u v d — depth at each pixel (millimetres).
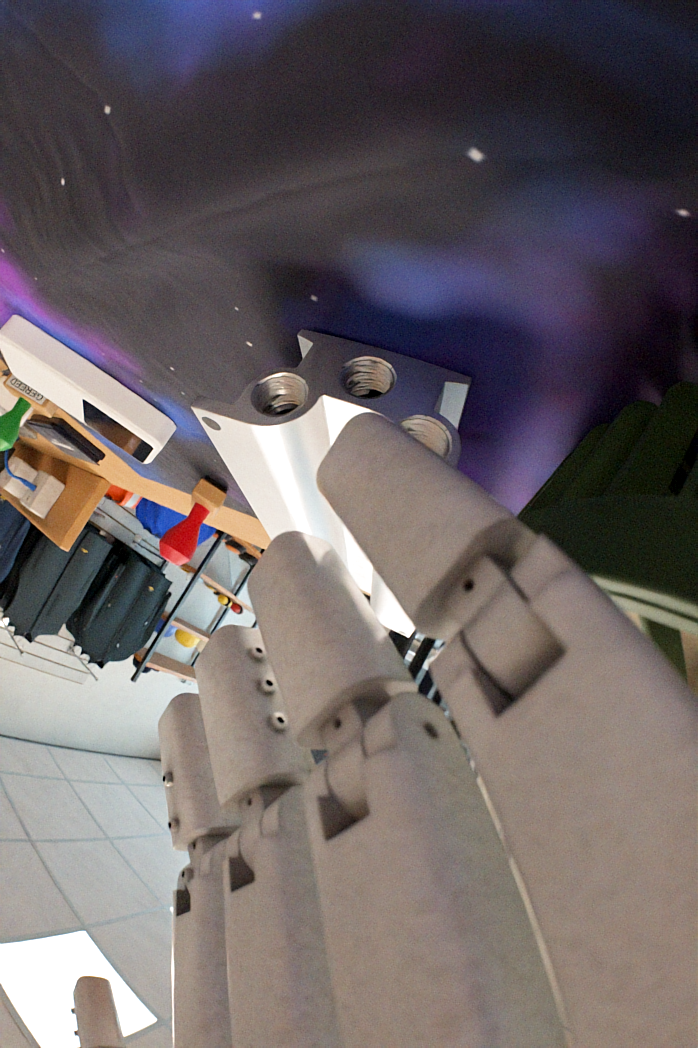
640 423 52
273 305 99
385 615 212
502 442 98
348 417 95
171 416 223
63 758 2894
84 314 155
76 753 3103
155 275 107
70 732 3094
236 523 397
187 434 237
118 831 2418
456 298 67
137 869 2129
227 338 126
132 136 55
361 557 192
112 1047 60
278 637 52
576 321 54
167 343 148
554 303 54
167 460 319
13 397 337
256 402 97
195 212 65
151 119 51
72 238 92
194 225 69
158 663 3081
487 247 51
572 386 67
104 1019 69
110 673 3216
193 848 61
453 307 70
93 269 109
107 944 1402
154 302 125
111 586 2510
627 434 52
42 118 55
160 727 80
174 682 3813
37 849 1772
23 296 162
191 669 3690
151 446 228
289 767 51
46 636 2658
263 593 59
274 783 52
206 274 98
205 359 146
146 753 3870
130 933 1557
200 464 280
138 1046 890
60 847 1912
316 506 135
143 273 108
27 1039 687
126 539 2887
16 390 296
